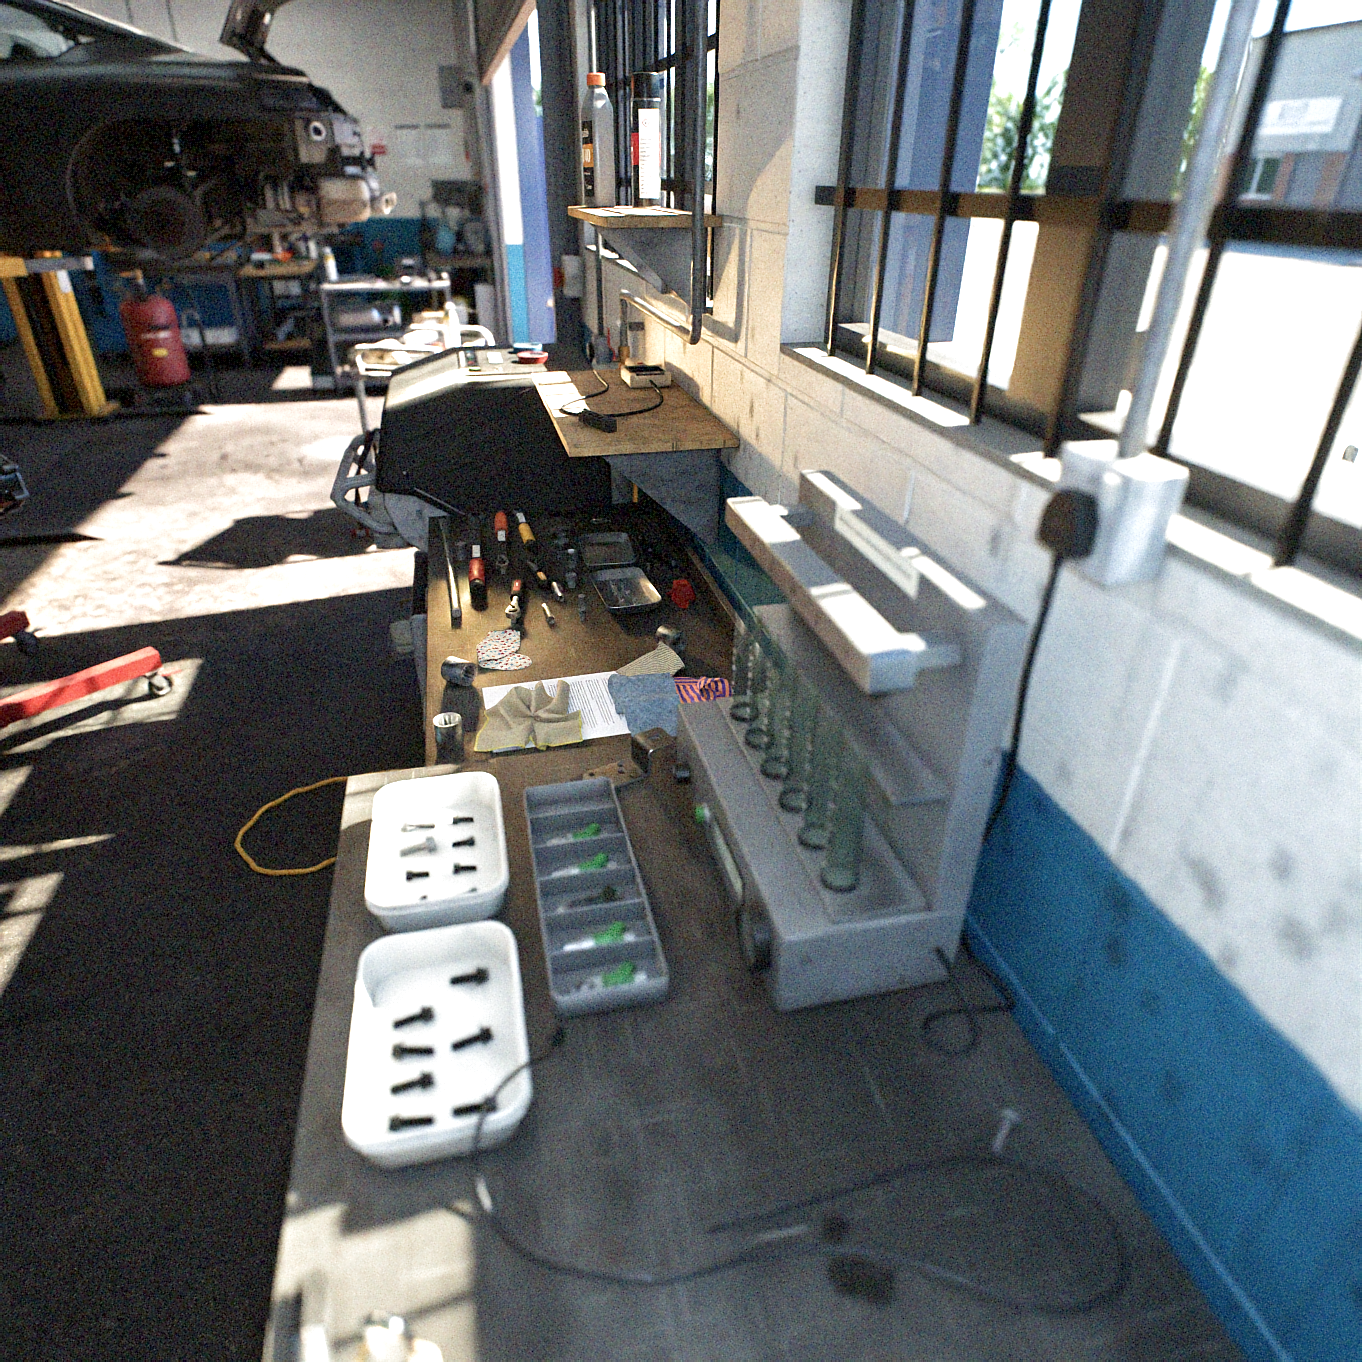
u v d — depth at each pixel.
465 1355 0.651
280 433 6.422
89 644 3.564
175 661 3.443
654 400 1.979
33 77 4.098
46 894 2.335
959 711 0.790
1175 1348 0.657
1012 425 0.980
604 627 1.802
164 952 2.163
